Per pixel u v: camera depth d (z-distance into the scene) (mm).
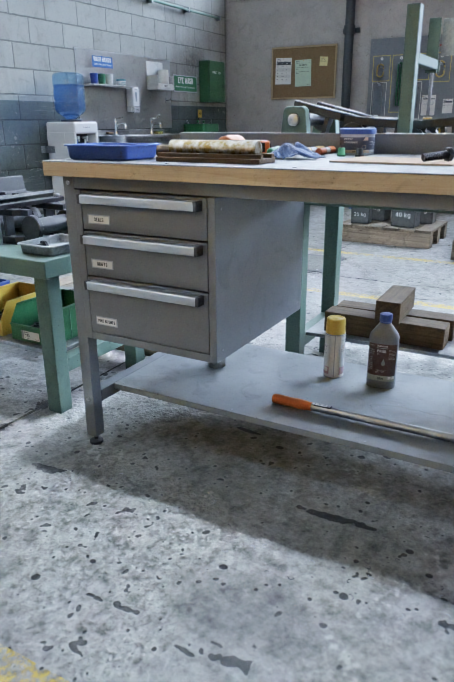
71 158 1660
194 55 7161
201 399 1845
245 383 1955
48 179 5485
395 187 1214
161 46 6596
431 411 1760
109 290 1674
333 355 1963
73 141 5218
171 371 2053
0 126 4945
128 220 1607
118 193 1597
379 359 1875
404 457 1538
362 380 1973
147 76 6437
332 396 1860
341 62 7101
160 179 1479
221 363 2073
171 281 1598
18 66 5005
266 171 1338
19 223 2339
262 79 7622
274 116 7690
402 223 4989
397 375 2010
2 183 2488
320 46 7148
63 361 2119
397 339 1850
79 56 5568
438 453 1538
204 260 1528
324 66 7194
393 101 6936
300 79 7376
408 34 1807
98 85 5700
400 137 1826
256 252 1707
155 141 6121
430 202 1228
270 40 7427
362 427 1671
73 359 2170
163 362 2130
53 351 2074
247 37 7555
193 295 1565
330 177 1272
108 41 5874
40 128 5311
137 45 6251
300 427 1673
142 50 6332
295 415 1741
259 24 7434
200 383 1958
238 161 1456
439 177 1169
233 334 1663
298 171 1302
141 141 5925
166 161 1555
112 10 5854
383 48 6821
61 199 2385
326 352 1976
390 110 6981
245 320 1715
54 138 5310
